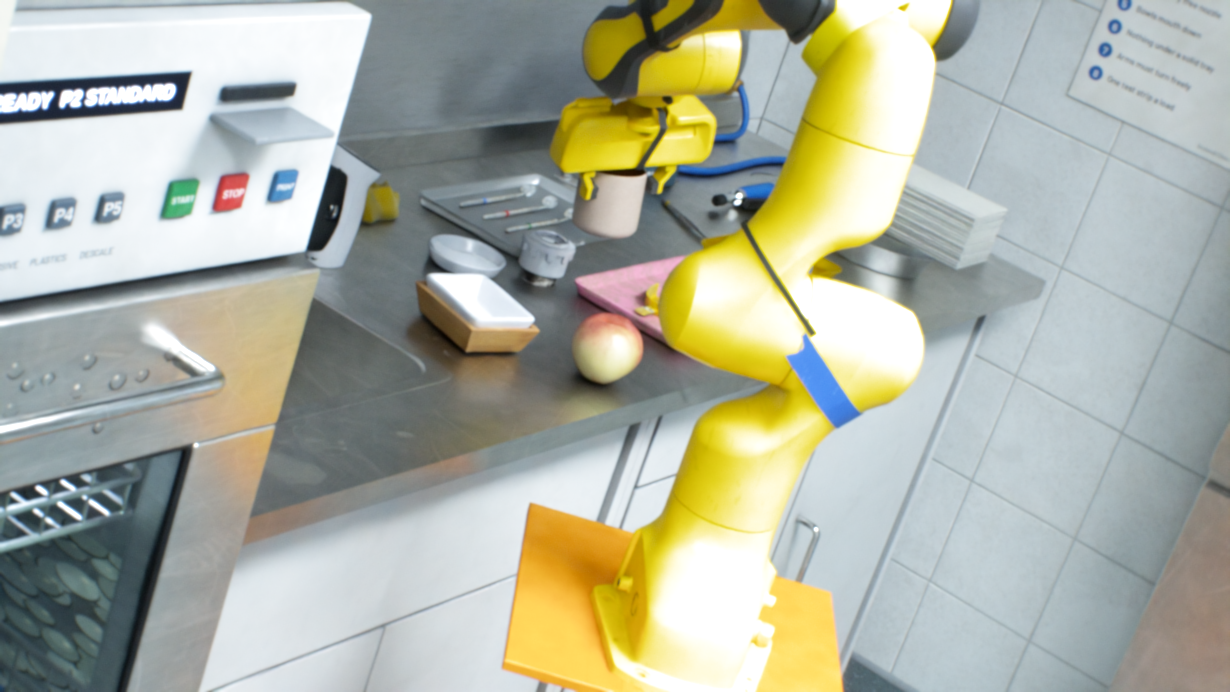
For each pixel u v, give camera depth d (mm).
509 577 2685
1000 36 3633
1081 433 3654
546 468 2622
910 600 3874
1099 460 3643
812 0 2048
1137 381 3587
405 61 2997
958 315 3296
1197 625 3295
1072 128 3587
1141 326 3570
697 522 2154
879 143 2027
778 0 2064
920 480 3694
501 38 3152
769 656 2245
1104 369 3615
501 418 2427
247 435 1898
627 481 2804
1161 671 3337
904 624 3887
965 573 3808
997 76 3646
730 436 2129
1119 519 3638
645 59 2382
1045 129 3613
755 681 2171
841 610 3694
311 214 1854
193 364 1758
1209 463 3226
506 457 2393
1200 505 3266
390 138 3023
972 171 3695
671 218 3238
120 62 1590
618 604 2223
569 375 2593
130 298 1697
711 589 2135
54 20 1533
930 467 3816
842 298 2097
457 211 2973
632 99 2566
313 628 2368
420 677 2613
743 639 2127
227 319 1800
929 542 3837
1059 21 3573
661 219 3219
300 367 2592
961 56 3676
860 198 2041
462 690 2717
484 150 3220
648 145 2634
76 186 1613
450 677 2675
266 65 1719
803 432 2114
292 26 1722
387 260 2743
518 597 2195
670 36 2327
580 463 2686
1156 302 3551
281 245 1841
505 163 3229
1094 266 3600
